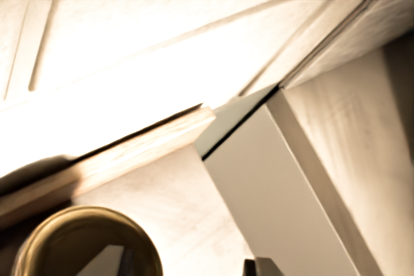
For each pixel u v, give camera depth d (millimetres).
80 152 540
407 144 712
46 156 499
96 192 601
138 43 379
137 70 424
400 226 681
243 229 863
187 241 612
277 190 763
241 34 467
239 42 482
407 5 601
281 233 790
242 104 698
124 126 536
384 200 684
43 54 329
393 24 651
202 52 459
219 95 606
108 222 450
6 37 289
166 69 453
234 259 620
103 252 134
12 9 269
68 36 321
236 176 826
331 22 562
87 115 457
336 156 682
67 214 444
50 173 552
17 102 374
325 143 683
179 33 399
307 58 633
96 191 601
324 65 666
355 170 684
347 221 677
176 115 593
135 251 450
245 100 687
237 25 443
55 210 585
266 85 666
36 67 342
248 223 846
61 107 414
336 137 689
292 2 457
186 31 402
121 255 134
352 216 669
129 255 135
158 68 442
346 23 573
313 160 686
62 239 438
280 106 698
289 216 762
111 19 329
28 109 387
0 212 511
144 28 363
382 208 681
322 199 698
